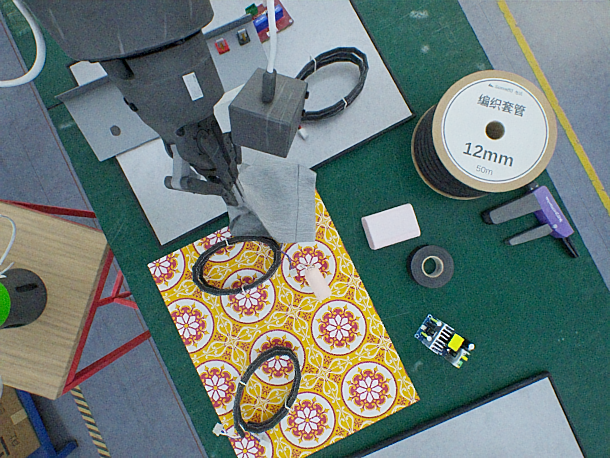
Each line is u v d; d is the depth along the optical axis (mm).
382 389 436
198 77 155
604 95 1270
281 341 438
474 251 446
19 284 531
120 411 1220
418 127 442
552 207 428
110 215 448
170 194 439
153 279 445
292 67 446
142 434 1217
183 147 181
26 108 1266
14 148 1259
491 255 446
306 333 439
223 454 435
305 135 430
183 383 439
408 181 450
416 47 458
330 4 450
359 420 434
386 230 414
